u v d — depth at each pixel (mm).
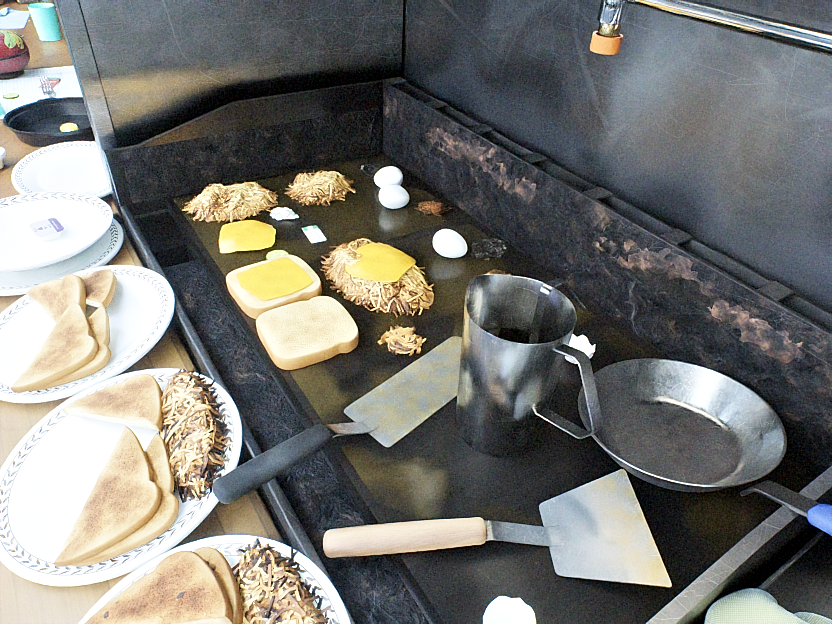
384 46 1189
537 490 612
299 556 531
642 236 757
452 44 1080
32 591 546
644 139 802
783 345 638
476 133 982
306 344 741
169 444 616
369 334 793
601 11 403
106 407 659
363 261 867
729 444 648
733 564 475
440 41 1107
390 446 646
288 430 690
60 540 575
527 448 644
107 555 539
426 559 547
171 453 608
